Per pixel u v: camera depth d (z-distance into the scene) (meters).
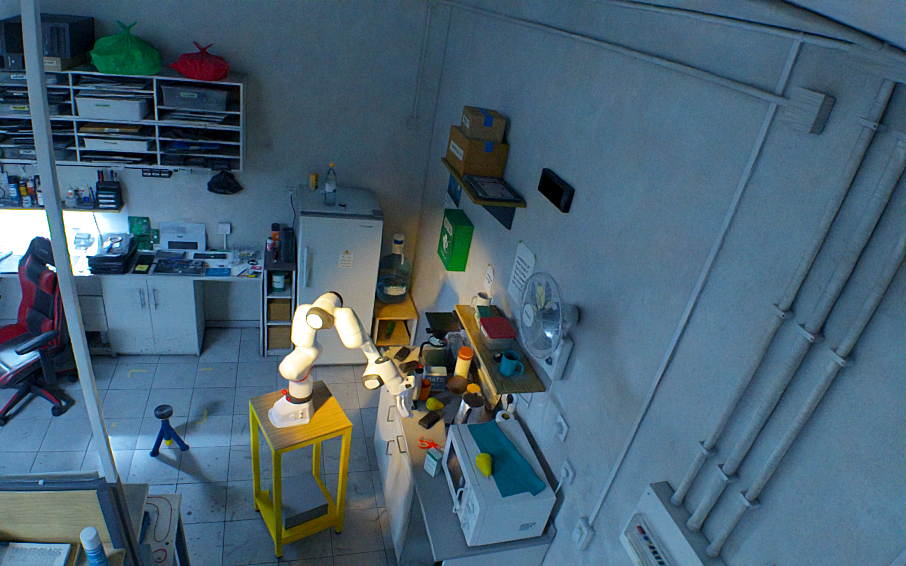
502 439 2.377
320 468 3.486
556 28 2.324
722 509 1.406
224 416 3.706
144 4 3.211
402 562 2.885
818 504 1.133
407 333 4.770
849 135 1.080
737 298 1.383
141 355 4.058
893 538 0.961
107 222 3.845
